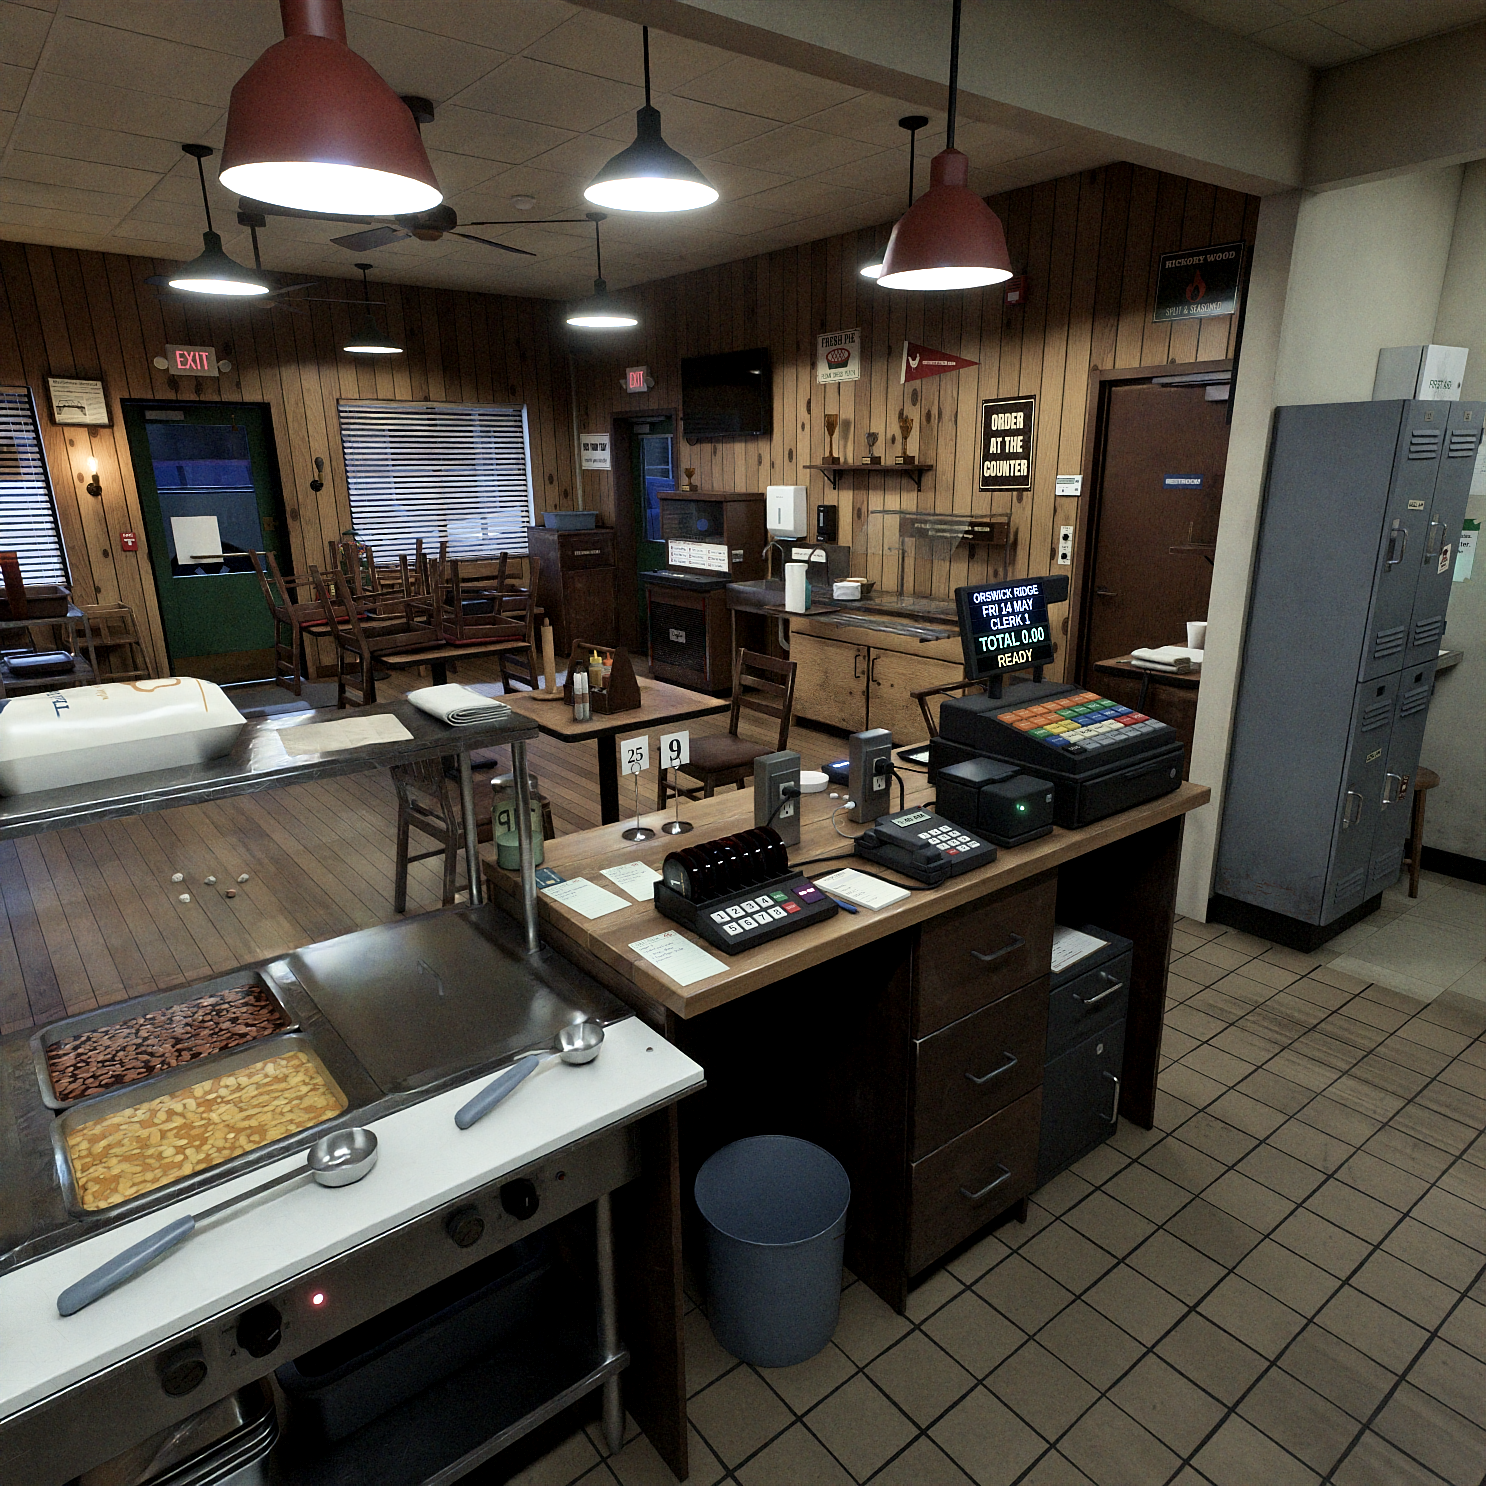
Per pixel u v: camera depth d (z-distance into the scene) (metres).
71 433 6.928
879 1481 1.778
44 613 5.899
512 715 1.718
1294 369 3.356
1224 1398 1.930
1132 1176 2.497
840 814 2.221
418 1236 1.432
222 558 7.784
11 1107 1.389
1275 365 3.282
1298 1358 2.014
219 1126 1.374
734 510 7.104
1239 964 3.508
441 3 3.108
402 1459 1.596
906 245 1.897
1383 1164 2.544
